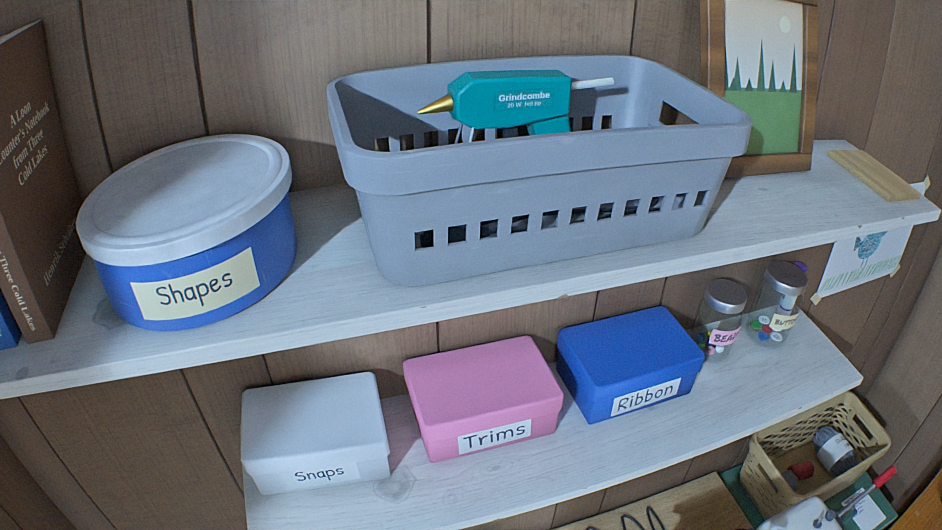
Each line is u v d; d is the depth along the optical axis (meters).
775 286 0.752
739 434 0.681
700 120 0.469
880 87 0.673
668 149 0.385
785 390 0.734
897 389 1.204
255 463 0.552
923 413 1.115
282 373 0.644
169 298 0.344
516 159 0.352
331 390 0.637
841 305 0.973
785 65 0.535
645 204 0.424
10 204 0.293
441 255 0.394
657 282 0.752
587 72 0.523
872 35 0.610
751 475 1.188
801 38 0.528
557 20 0.497
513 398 0.637
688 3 0.520
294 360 0.639
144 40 0.383
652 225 0.443
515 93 0.452
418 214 0.365
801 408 0.713
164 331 0.364
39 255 0.338
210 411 0.643
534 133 0.486
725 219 0.500
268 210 0.368
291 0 0.413
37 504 0.592
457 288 0.410
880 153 0.756
